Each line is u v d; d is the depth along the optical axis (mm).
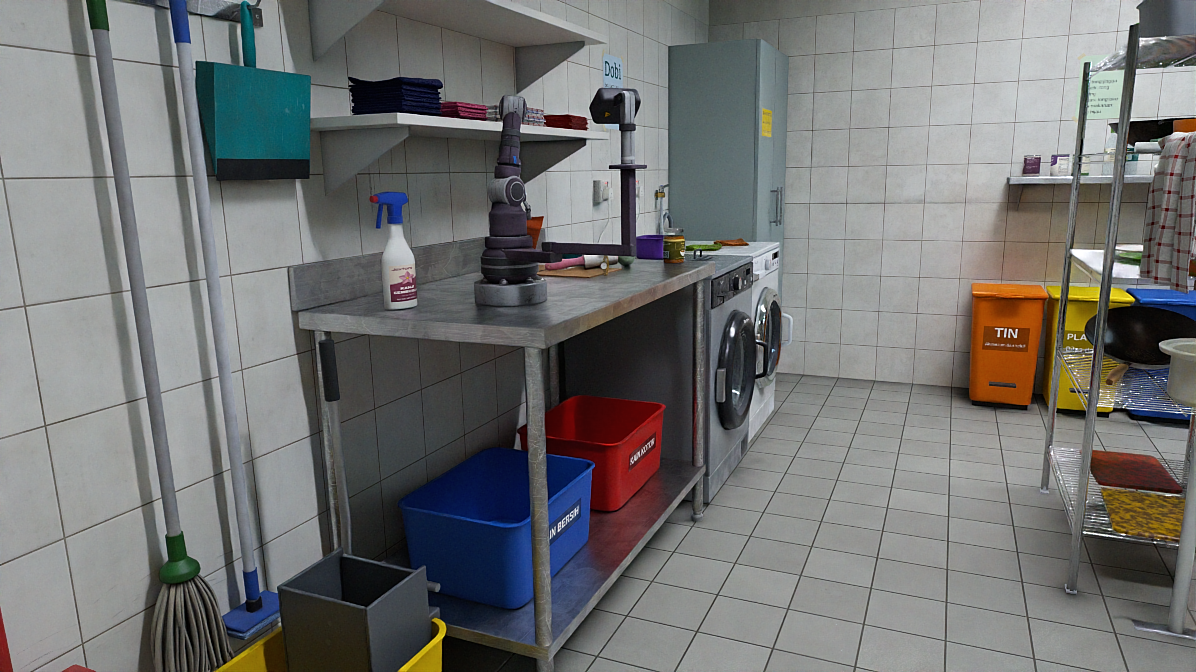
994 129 4016
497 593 1828
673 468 2685
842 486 3011
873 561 2433
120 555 1435
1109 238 2027
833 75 4275
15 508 1265
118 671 1446
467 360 2440
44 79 1263
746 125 3819
